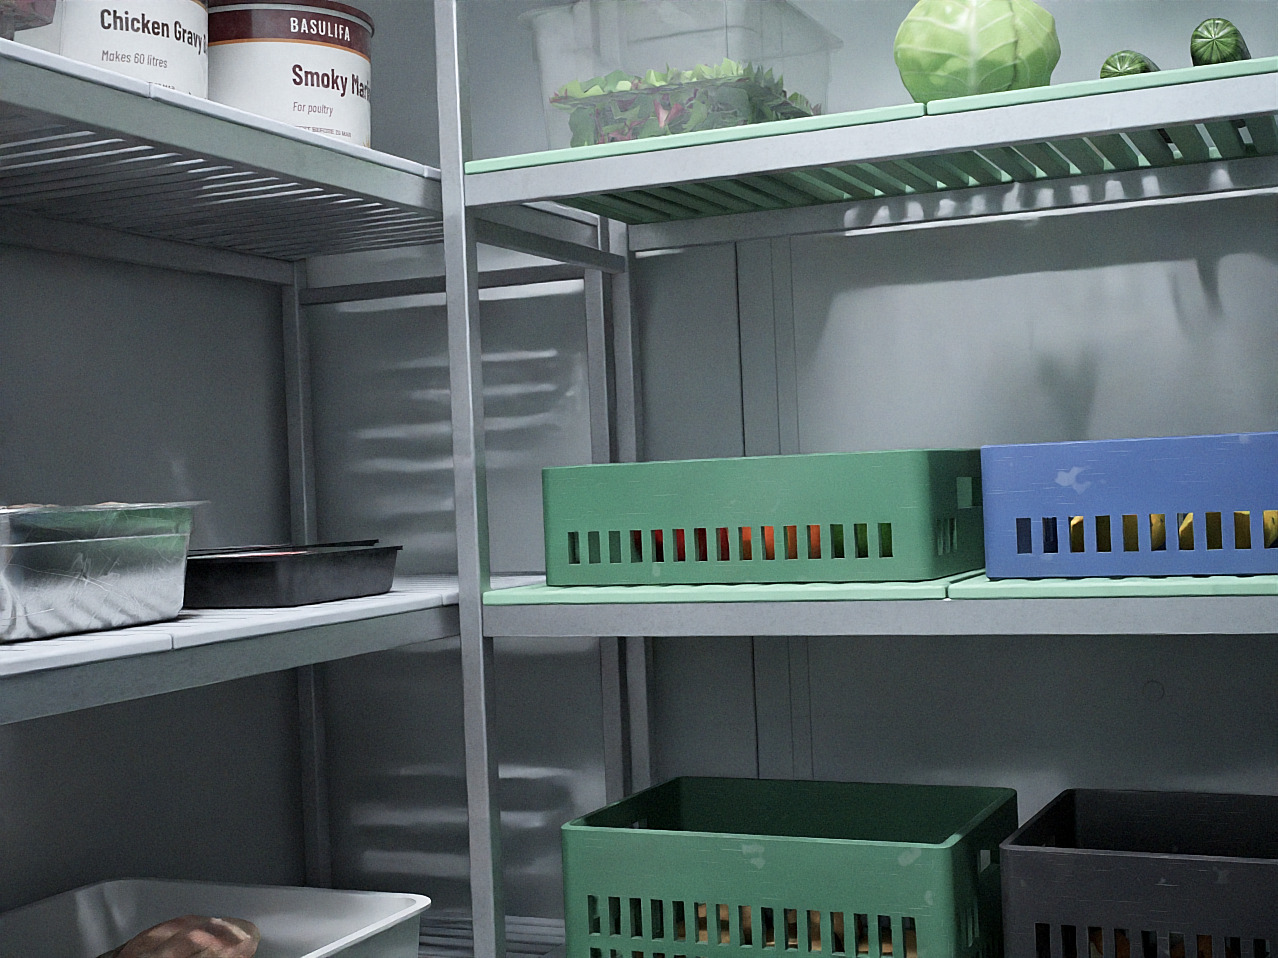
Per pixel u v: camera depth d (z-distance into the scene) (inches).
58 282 73.83
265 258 85.27
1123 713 73.95
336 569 63.74
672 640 82.34
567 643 84.58
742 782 76.37
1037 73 60.89
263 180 65.47
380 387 88.71
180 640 51.49
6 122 53.74
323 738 87.96
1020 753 75.74
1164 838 69.11
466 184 65.79
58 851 72.43
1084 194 71.77
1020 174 70.96
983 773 76.41
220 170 62.86
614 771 80.62
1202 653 72.62
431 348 87.47
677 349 82.05
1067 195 72.05
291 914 68.81
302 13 69.58
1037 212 75.16
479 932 65.87
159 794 78.48
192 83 63.11
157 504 54.26
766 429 80.30
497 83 85.76
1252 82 54.40
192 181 65.03
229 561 61.45
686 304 81.84
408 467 88.10
